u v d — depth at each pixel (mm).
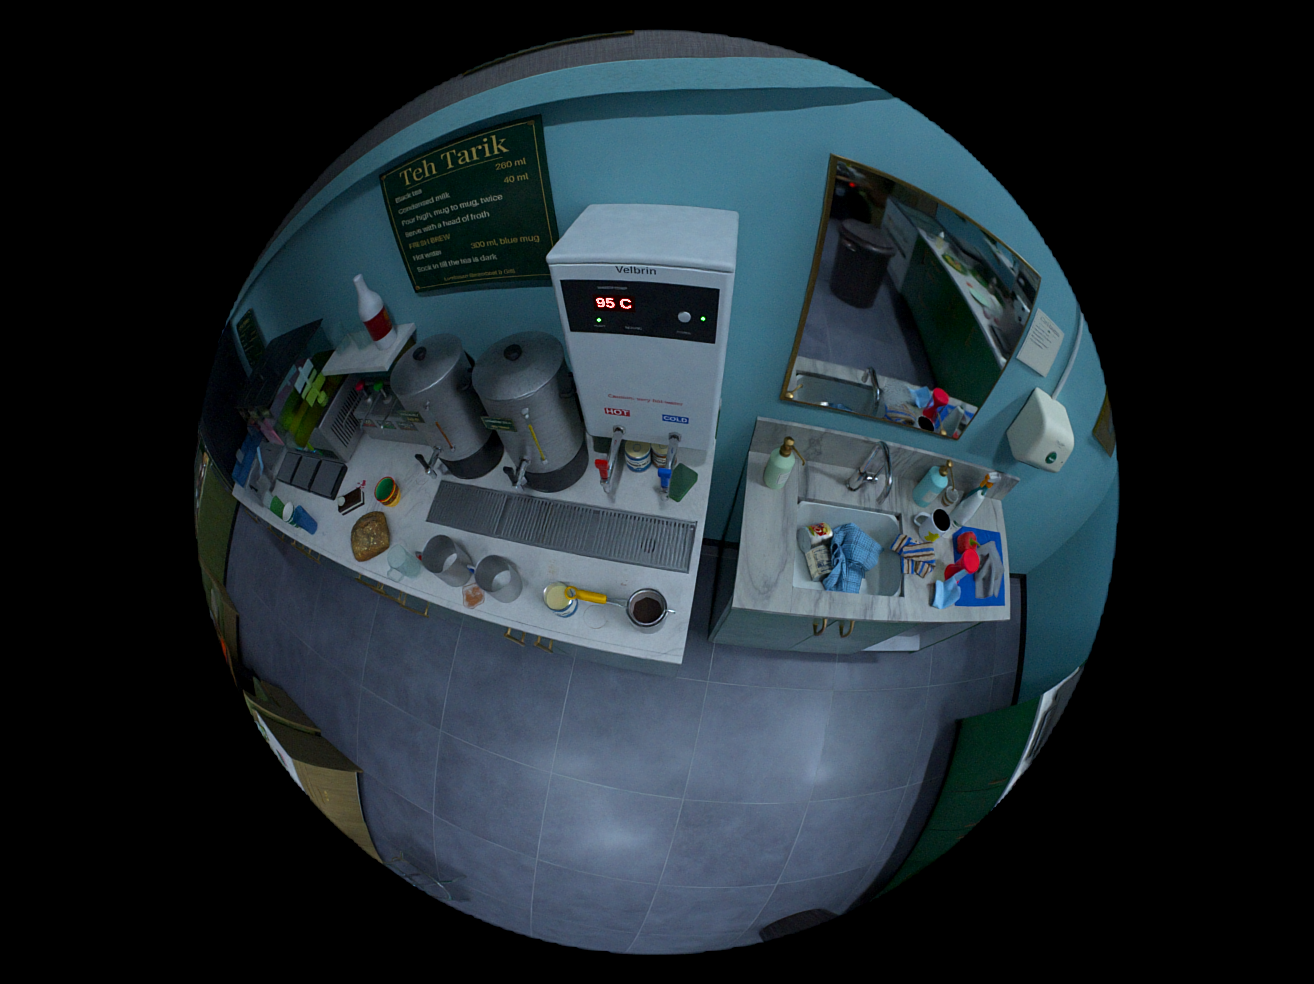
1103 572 718
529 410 898
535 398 878
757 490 1267
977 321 659
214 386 824
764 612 1115
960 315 672
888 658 1753
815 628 1242
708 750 1614
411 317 1027
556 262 595
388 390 1254
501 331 1065
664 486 886
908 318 747
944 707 1564
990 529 1163
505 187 632
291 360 857
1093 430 646
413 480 1271
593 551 1191
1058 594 1307
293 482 1259
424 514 1210
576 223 643
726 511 1750
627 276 607
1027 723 771
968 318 667
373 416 1215
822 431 1172
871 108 310
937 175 394
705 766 1575
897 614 1061
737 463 1437
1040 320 531
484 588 1028
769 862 1254
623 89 388
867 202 536
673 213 650
